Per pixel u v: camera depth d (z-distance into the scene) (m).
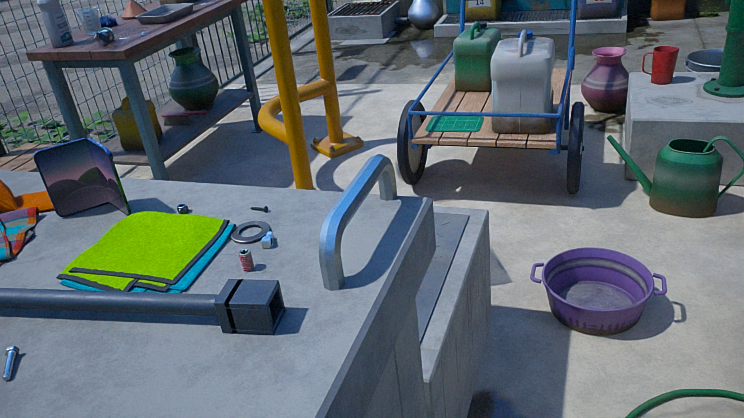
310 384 0.621
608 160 3.015
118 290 0.792
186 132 3.274
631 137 2.720
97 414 0.618
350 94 4.260
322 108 4.083
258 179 3.265
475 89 3.105
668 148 2.484
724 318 1.997
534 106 2.542
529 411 1.763
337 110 3.384
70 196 0.989
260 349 0.674
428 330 1.447
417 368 1.034
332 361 0.646
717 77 2.980
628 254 2.347
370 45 5.282
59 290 0.757
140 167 3.575
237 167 3.426
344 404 0.638
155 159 2.952
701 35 4.522
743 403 1.706
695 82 2.956
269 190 1.001
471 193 2.884
